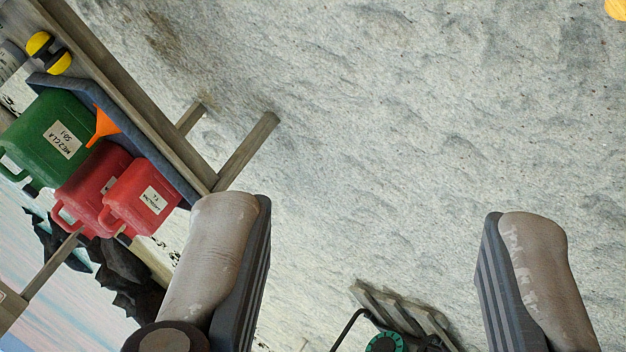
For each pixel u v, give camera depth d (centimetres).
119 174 273.3
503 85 191.8
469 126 215.0
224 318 11.2
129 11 285.9
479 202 246.0
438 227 278.2
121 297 1140.0
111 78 238.3
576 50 167.5
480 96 201.0
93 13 307.2
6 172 253.6
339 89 240.9
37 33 223.3
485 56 186.9
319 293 438.0
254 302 12.5
